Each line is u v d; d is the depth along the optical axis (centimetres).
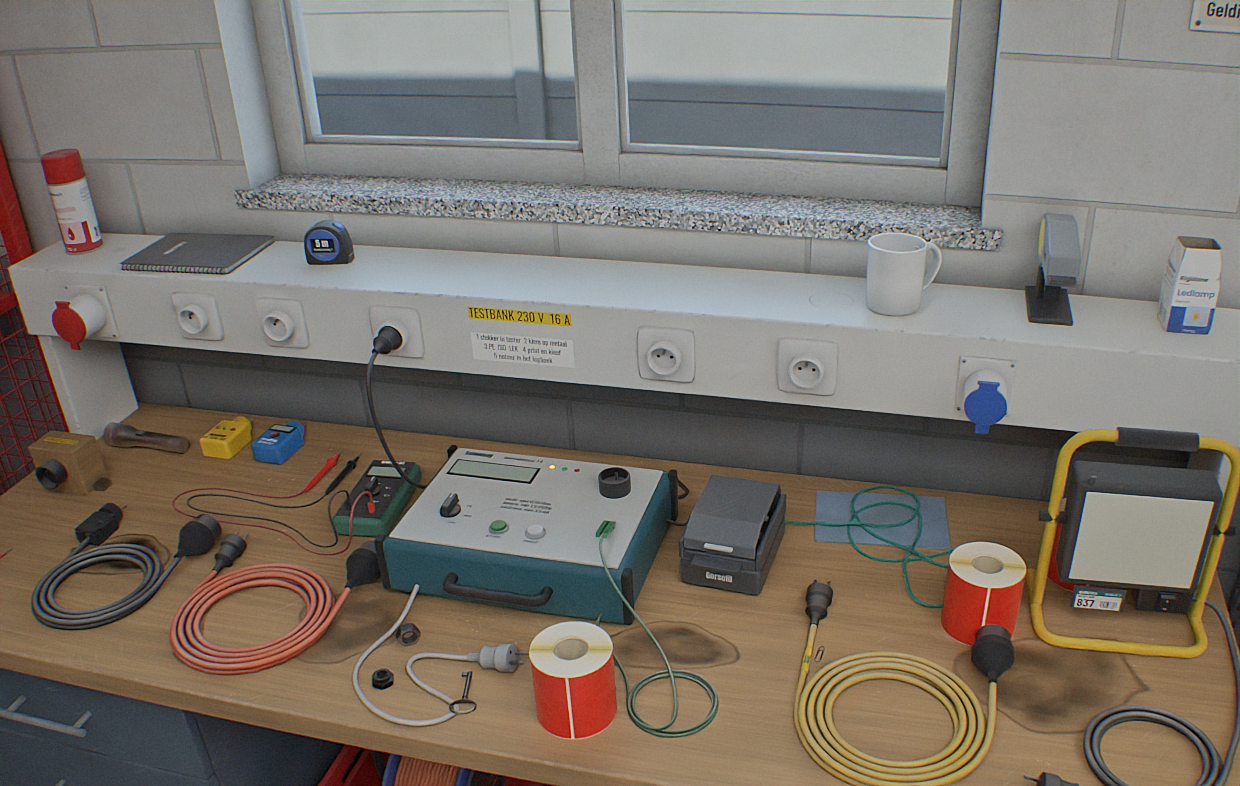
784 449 179.8
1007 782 122.0
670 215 163.3
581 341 155.7
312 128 184.5
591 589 144.9
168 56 170.9
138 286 171.0
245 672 141.0
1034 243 152.0
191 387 206.0
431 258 170.8
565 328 155.2
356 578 153.7
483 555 147.4
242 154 176.9
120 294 172.8
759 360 150.1
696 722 132.2
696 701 135.3
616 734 130.8
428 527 152.3
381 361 166.4
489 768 130.3
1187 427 139.0
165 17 167.4
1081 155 144.2
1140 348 136.4
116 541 168.7
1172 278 137.9
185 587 157.9
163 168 182.1
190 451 192.9
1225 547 168.3
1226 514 134.4
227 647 143.6
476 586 150.0
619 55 164.7
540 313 154.9
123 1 167.7
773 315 147.7
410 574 152.1
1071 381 140.1
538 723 132.7
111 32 171.1
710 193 169.4
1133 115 139.8
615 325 153.0
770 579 156.4
